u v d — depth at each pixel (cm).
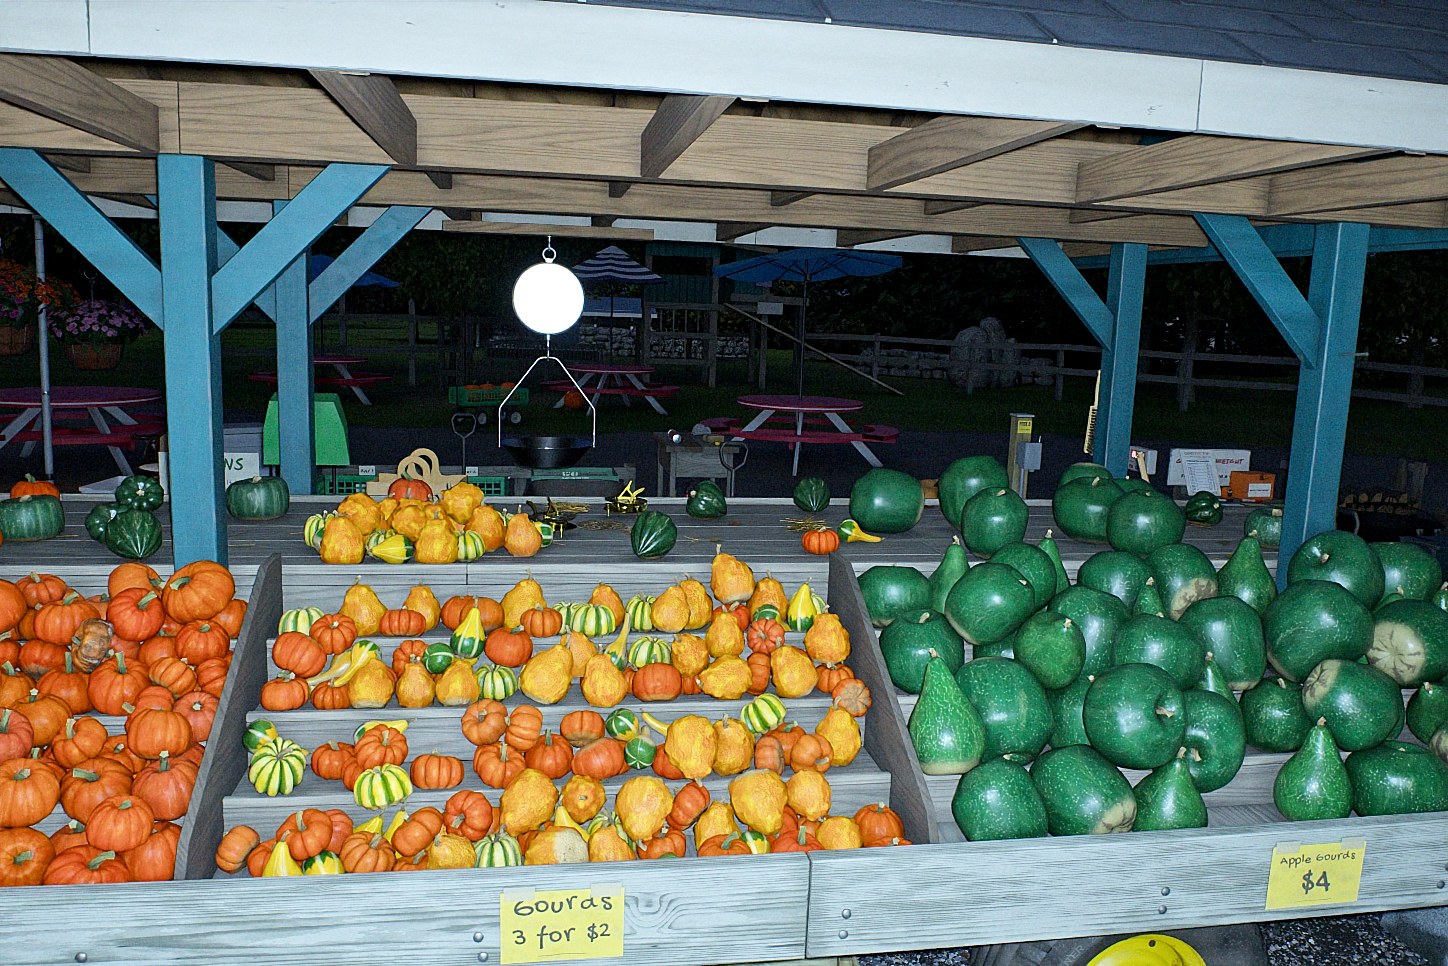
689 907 181.3
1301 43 156.4
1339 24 168.0
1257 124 148.0
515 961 177.3
